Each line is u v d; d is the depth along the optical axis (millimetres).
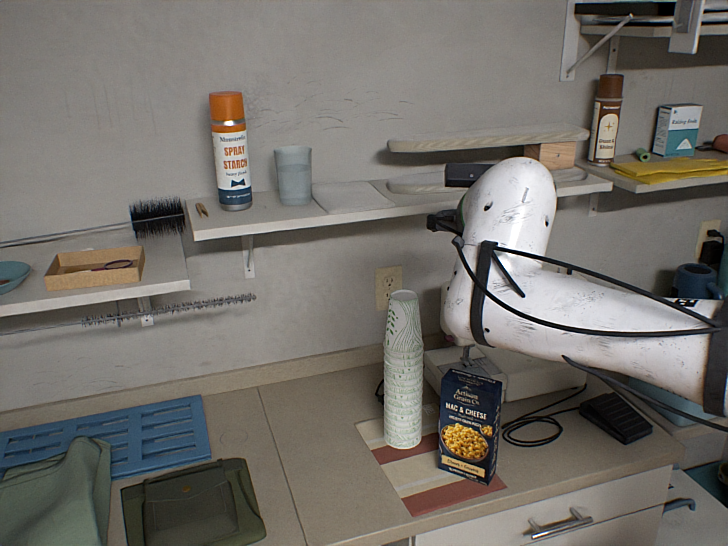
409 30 1354
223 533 1070
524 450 1299
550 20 1448
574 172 1406
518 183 745
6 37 1129
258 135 1334
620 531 1362
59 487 1155
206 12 1217
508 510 1222
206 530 1065
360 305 1566
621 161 1576
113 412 1422
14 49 1140
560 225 1670
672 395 1389
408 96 1407
